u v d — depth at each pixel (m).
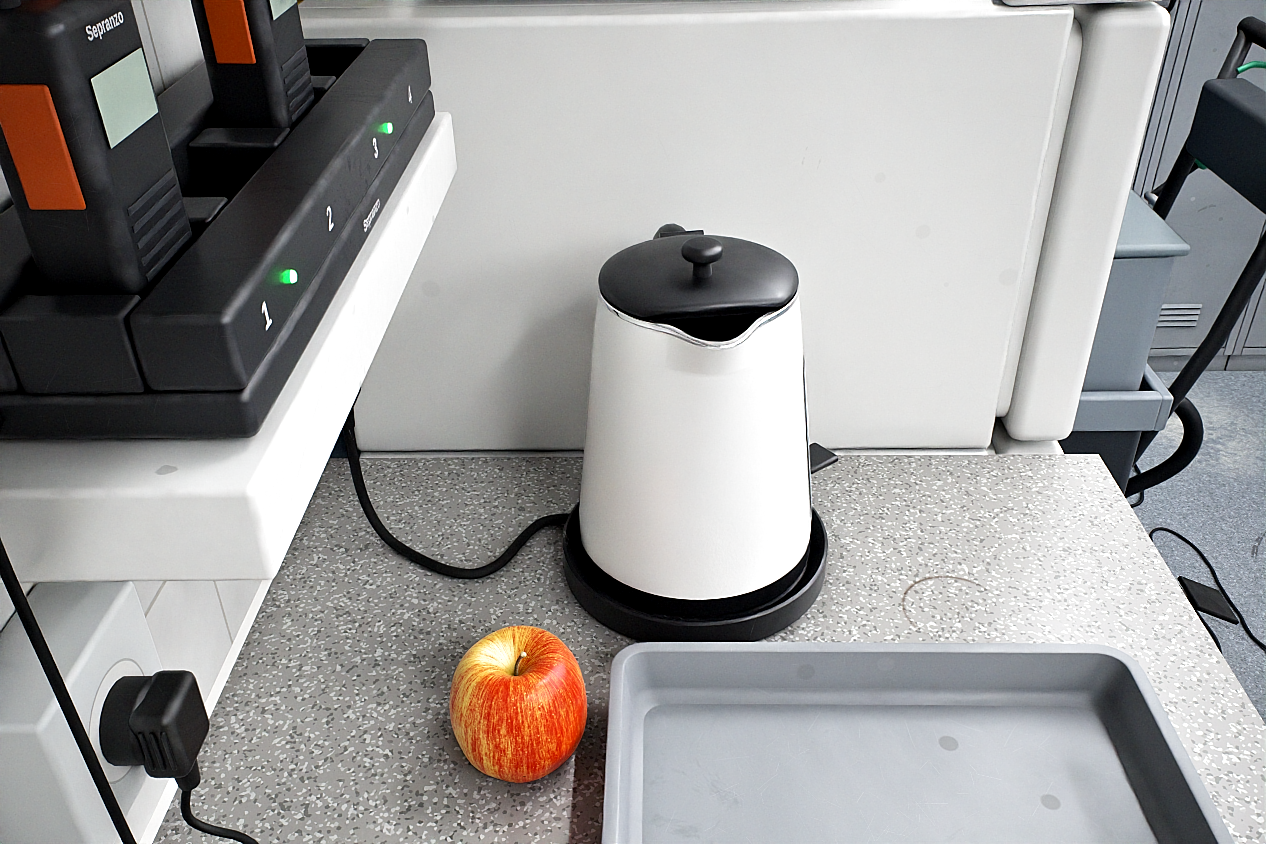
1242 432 2.523
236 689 0.672
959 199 0.775
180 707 0.456
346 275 0.494
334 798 0.602
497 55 0.728
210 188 0.516
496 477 0.853
